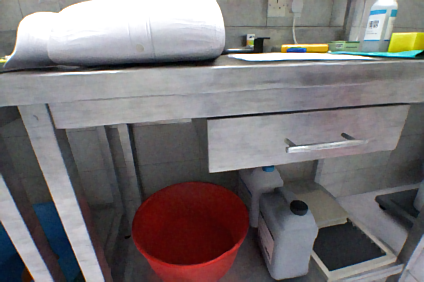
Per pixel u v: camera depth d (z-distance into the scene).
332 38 0.927
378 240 0.811
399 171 1.396
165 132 0.982
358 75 0.364
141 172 1.038
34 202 0.992
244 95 0.367
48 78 0.278
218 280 0.687
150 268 0.728
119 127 0.862
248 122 0.388
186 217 0.941
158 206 0.866
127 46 0.285
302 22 0.908
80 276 0.723
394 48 0.599
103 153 0.903
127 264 0.760
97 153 0.959
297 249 0.632
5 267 0.741
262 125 0.395
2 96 0.275
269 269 0.689
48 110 0.316
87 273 0.448
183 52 0.306
